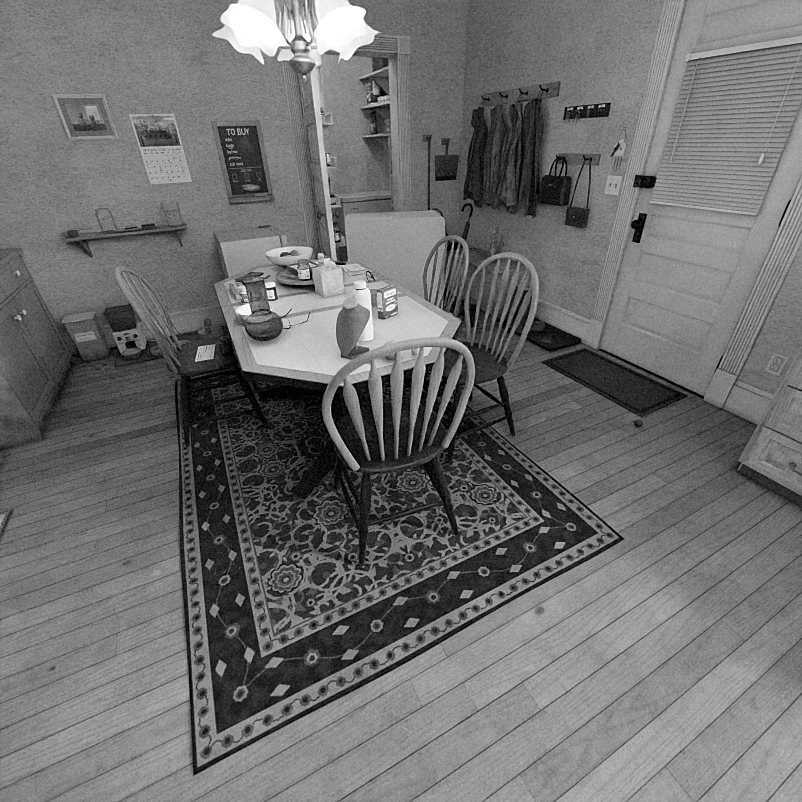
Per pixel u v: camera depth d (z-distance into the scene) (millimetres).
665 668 1227
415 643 1308
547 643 1301
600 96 2569
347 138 5123
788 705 1131
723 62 1947
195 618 1394
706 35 1998
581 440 2178
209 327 3510
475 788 1008
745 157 1976
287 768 1050
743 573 1487
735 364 2270
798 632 1300
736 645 1275
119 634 1356
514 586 1468
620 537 1635
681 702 1149
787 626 1318
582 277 3074
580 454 2081
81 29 2472
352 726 1126
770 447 1715
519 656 1271
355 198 4964
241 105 3019
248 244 2787
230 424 2378
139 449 2208
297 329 1661
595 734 1094
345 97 4897
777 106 1819
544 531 1671
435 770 1040
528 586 1466
